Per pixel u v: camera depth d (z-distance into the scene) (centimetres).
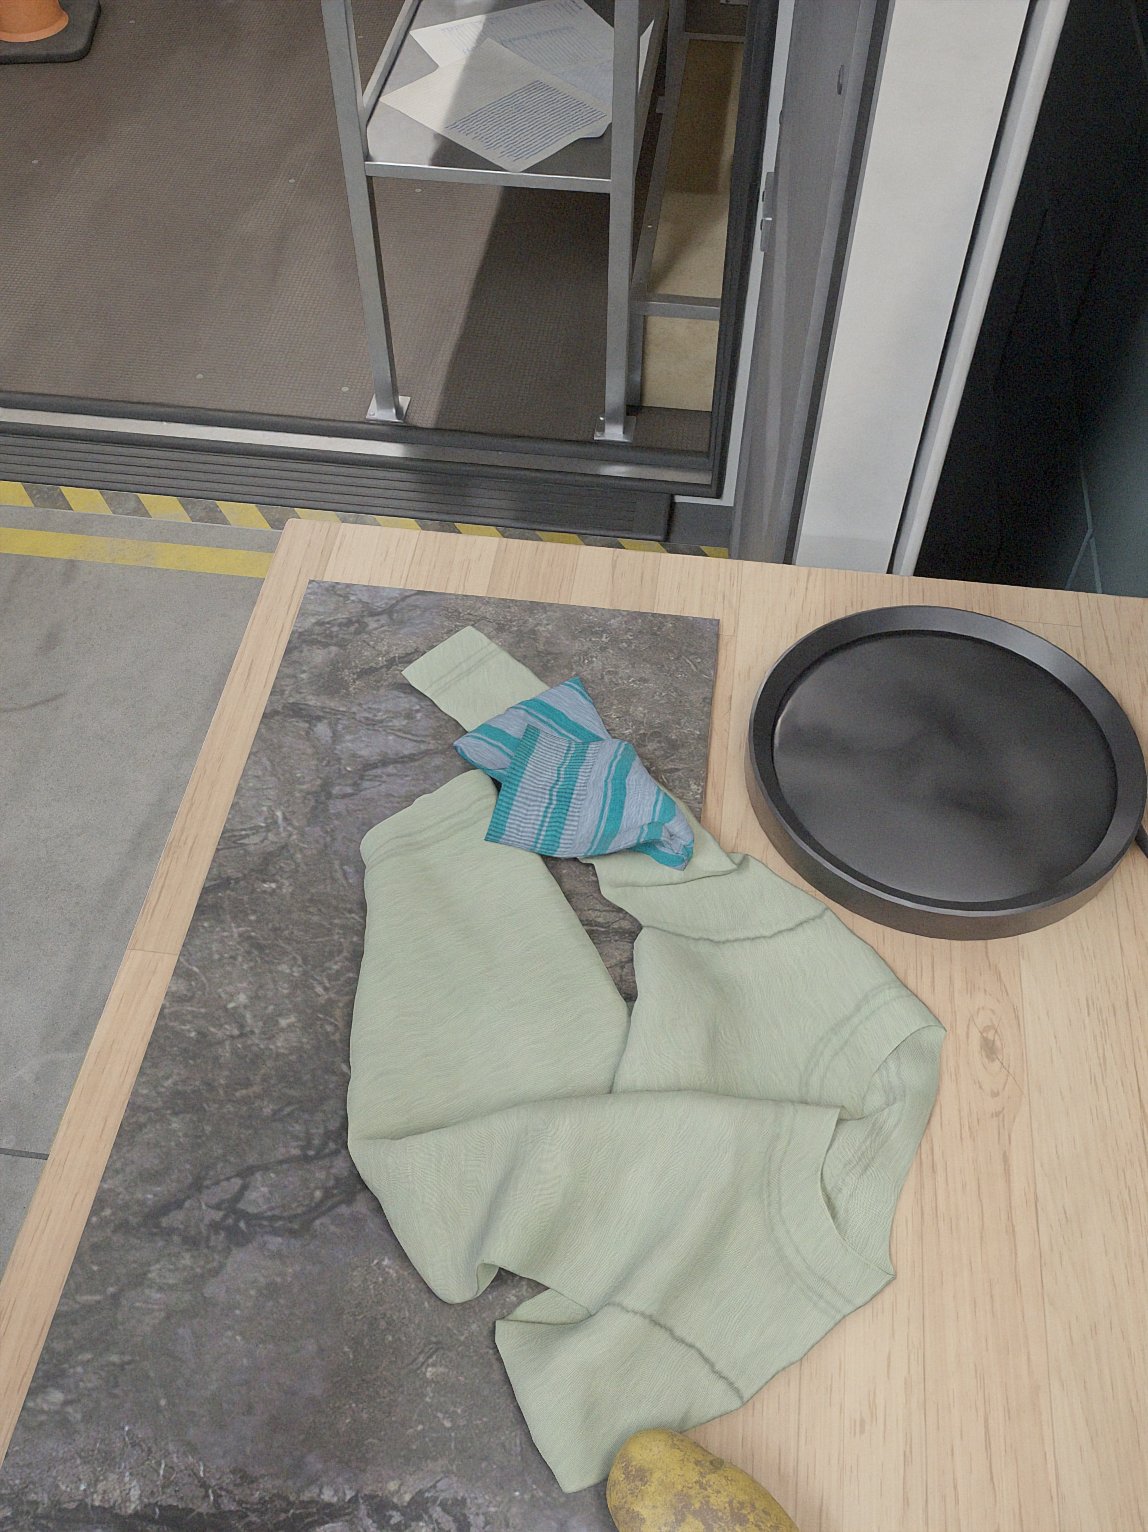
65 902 164.1
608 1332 47.7
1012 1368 49.7
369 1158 51.9
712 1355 49.5
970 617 69.1
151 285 239.6
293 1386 48.9
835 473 78.8
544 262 244.1
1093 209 115.3
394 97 195.4
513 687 68.3
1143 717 68.0
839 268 71.4
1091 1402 49.0
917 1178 53.9
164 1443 47.8
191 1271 51.3
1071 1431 48.4
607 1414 47.6
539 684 68.5
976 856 61.1
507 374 224.9
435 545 75.1
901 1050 56.8
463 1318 50.4
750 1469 47.7
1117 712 65.3
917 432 75.9
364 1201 53.0
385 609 71.8
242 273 241.8
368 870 60.1
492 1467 47.4
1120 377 102.4
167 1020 57.5
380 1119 53.8
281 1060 56.5
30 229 249.9
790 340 107.8
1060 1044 57.3
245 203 255.3
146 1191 53.2
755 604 72.5
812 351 76.7
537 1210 49.0
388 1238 52.1
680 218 218.5
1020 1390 49.2
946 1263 51.9
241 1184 53.3
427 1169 51.0
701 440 215.1
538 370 225.6
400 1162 51.2
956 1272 51.7
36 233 249.1
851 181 67.7
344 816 63.8
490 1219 50.2
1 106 276.3
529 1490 47.0
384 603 72.1
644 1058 53.8
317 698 68.1
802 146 115.9
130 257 244.7
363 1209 52.8
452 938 58.4
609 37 206.1
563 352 228.5
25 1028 154.1
